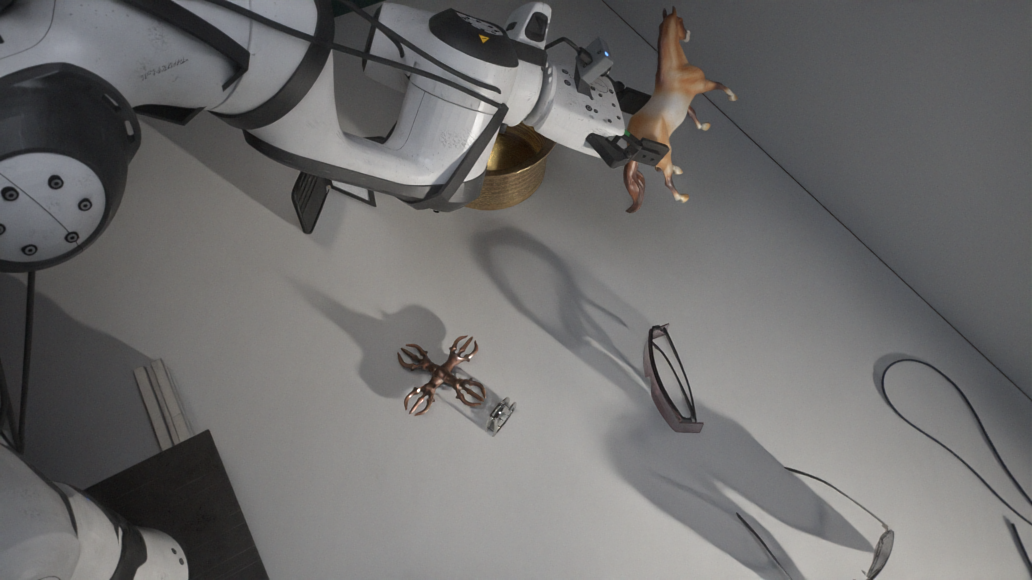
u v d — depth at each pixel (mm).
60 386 1052
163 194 1253
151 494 921
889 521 962
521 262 1184
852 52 1071
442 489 977
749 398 1057
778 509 969
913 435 1029
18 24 411
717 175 1294
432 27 671
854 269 1186
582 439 1019
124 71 432
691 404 1051
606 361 1087
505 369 1077
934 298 1136
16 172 369
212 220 1223
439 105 670
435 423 1029
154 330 1105
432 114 674
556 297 1148
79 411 1032
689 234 1221
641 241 1211
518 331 1113
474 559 928
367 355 1087
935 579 923
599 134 826
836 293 1159
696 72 893
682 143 1336
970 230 1028
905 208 1110
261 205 1242
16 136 367
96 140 398
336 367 1075
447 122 674
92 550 693
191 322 1114
